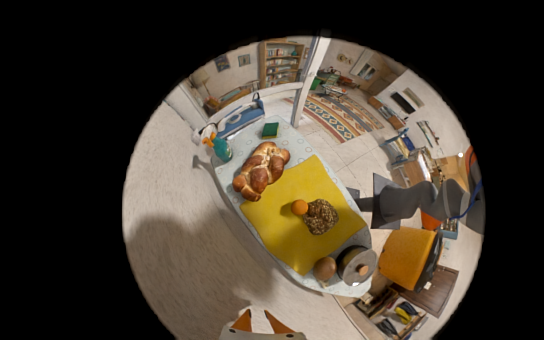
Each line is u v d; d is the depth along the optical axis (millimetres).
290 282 452
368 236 453
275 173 339
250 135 365
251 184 320
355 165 1362
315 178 410
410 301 590
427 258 516
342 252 421
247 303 151
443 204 103
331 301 691
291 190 399
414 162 805
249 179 335
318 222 377
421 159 760
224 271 175
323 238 421
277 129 360
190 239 126
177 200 114
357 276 357
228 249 250
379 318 900
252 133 366
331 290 438
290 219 402
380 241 1465
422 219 300
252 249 391
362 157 1380
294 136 394
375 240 1446
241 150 364
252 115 317
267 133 355
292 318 209
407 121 861
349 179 1351
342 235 432
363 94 1487
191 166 209
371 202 749
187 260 87
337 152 1320
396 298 1025
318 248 419
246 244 374
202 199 244
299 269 411
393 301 992
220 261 186
